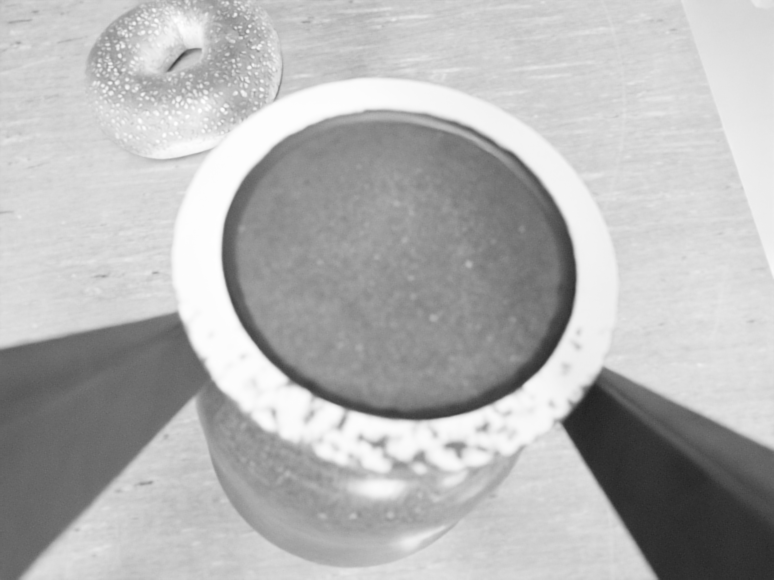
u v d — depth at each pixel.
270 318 0.078
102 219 0.249
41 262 0.244
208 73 0.238
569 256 0.088
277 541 0.152
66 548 0.209
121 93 0.236
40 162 0.260
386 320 0.081
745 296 0.228
